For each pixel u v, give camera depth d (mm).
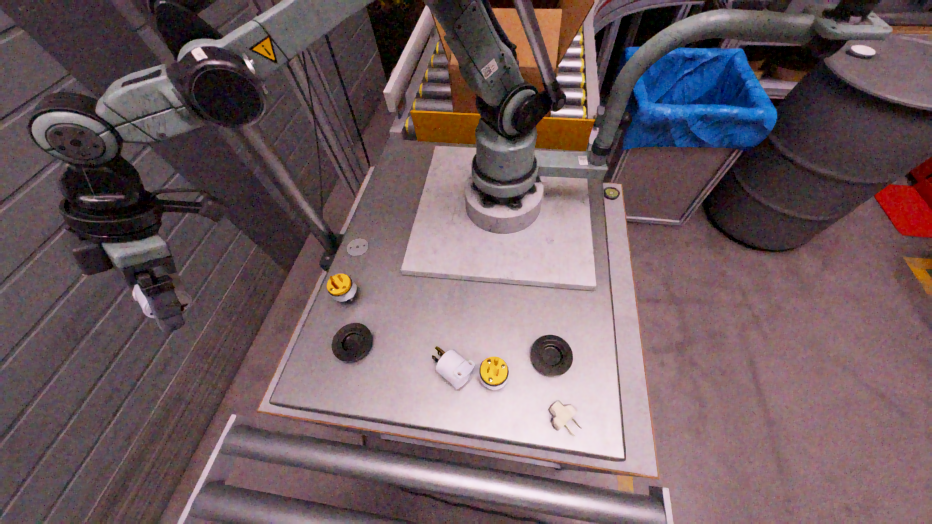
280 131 1432
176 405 1093
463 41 325
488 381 415
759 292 1420
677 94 1460
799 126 1157
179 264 1057
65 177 232
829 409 1166
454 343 490
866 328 1316
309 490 1100
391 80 734
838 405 1171
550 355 467
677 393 1215
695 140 1219
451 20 305
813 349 1280
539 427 425
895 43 1102
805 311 1365
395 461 414
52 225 758
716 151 1263
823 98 1081
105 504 919
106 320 879
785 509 1021
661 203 1533
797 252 1521
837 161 1112
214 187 1147
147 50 906
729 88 1299
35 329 749
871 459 1081
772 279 1451
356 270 568
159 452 1053
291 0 252
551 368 450
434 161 686
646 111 1141
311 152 1656
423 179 683
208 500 399
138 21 881
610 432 418
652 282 1468
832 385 1208
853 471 1066
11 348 714
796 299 1396
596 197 636
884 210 1625
